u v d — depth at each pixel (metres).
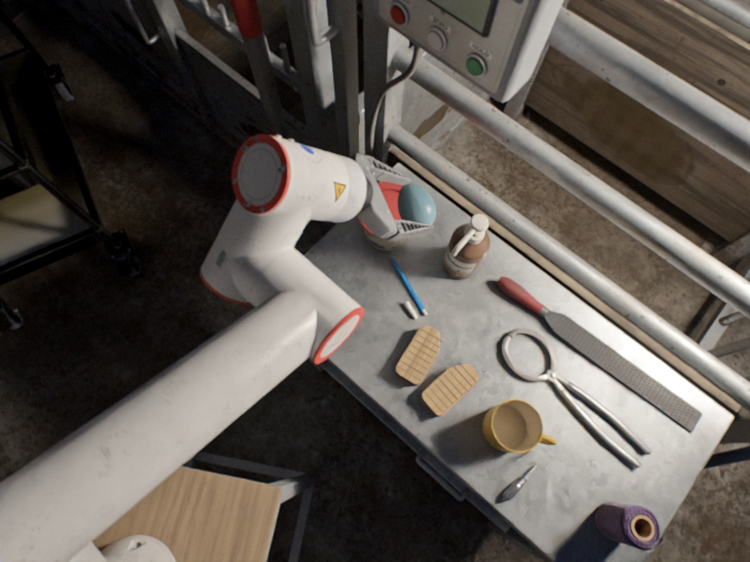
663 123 1.585
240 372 0.441
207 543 0.819
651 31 1.401
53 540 0.335
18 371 1.679
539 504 0.846
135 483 0.375
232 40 1.282
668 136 1.607
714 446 0.882
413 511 1.552
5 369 1.681
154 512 0.833
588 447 0.879
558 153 0.801
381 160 1.165
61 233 1.678
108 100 2.056
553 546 0.825
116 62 2.122
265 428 1.629
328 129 1.299
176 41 1.563
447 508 1.557
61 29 2.178
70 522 0.343
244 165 0.500
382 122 1.034
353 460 1.600
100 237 1.642
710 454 0.878
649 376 0.914
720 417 0.899
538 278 0.984
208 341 0.460
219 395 0.425
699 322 1.772
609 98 1.654
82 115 2.029
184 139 1.998
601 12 1.460
